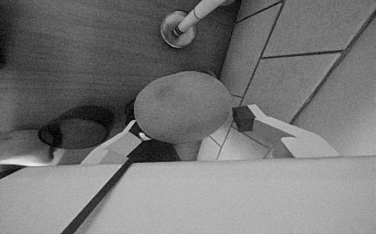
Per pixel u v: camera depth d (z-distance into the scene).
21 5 0.134
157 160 0.228
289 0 0.155
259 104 0.206
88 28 0.164
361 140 0.118
